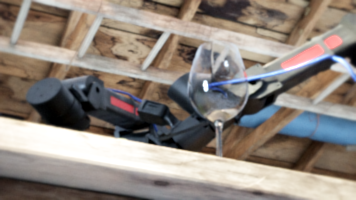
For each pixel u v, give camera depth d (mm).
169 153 787
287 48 2983
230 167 808
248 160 4722
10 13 3755
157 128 1388
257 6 3894
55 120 1102
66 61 3016
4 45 2944
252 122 4036
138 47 3995
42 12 3781
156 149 784
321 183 844
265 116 4028
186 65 4120
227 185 794
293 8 3929
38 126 745
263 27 4020
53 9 3765
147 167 766
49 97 1073
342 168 4876
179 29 2819
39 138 737
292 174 835
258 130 4021
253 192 808
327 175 4903
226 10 3891
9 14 3759
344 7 3963
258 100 1118
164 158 781
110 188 806
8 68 4000
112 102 1258
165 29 2809
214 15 3928
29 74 4045
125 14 2758
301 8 3935
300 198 823
